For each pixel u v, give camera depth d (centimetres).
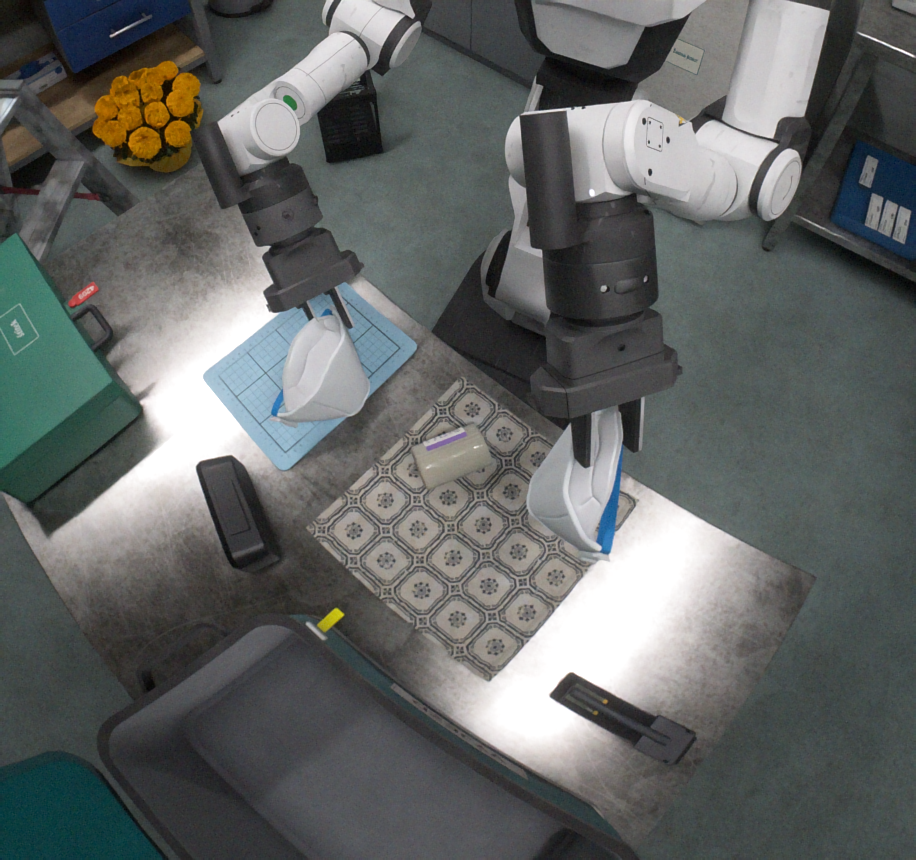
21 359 55.2
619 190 39.8
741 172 53.6
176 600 41.1
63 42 176.9
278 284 61.6
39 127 124.0
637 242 38.8
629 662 35.8
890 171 157.3
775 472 105.4
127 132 176.6
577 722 30.5
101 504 49.3
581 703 31.4
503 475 55.9
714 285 153.8
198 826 15.1
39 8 186.6
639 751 26.3
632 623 39.7
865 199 149.8
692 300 150.6
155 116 176.2
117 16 190.2
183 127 182.0
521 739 29.4
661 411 124.4
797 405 119.1
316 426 61.0
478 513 52.2
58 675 59.9
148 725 23.7
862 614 67.7
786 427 114.8
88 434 53.3
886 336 129.7
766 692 58.9
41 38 231.0
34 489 47.3
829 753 41.2
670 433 119.1
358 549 48.6
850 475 99.4
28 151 177.0
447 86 233.0
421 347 70.6
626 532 48.9
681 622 38.7
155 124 176.4
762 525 94.8
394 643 39.5
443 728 26.2
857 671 55.8
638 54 68.5
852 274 149.4
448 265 165.8
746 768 44.3
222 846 14.1
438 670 36.8
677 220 174.8
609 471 36.1
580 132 41.3
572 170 39.9
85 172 133.2
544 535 49.5
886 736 39.6
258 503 51.6
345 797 23.2
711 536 46.8
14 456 44.8
